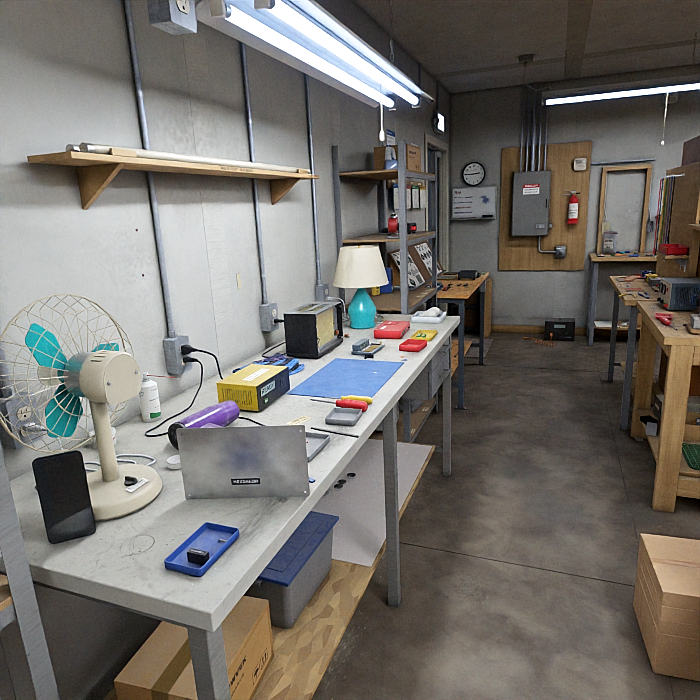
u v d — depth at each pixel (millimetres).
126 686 1284
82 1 1337
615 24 3649
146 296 1597
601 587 2054
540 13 3365
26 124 1213
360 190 3275
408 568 2213
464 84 5280
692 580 1640
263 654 1511
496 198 5788
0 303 1176
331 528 1876
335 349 2222
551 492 2736
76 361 1022
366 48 1377
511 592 2050
